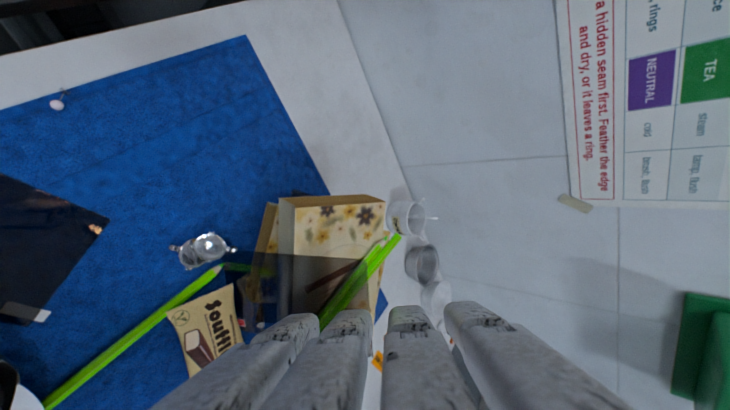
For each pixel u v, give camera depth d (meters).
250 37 0.343
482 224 0.537
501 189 0.471
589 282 0.480
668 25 0.268
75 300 0.240
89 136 0.243
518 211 0.477
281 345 0.074
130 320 0.267
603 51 0.304
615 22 0.286
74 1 0.239
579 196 0.405
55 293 0.232
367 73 0.487
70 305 0.238
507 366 0.051
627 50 0.293
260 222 0.356
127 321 0.266
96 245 0.249
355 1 0.426
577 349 0.588
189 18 0.297
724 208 0.323
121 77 0.257
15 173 0.215
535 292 0.562
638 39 0.284
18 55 0.217
